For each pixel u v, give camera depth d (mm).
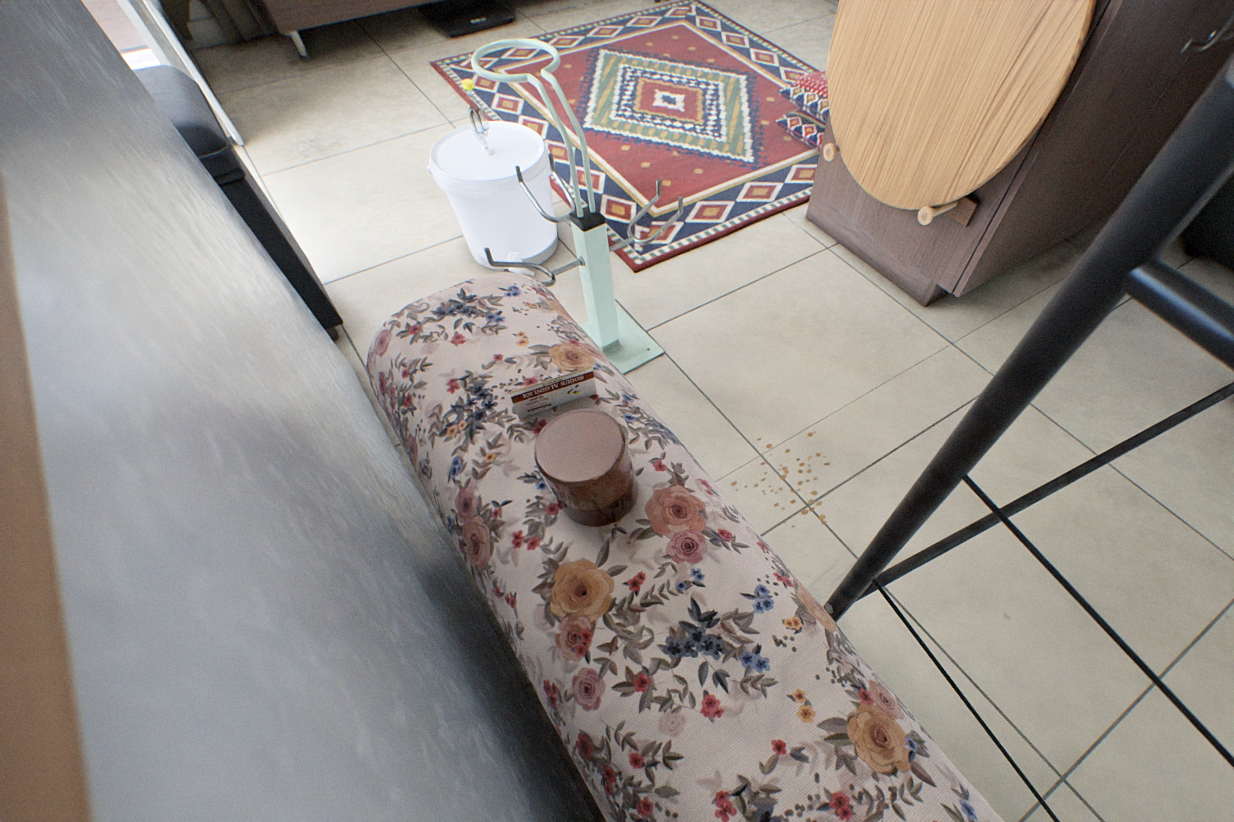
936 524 1008
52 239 239
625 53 1956
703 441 1093
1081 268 266
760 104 1786
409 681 350
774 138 1679
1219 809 780
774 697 412
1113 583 955
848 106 1126
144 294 302
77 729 91
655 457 524
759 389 1167
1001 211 1051
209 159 857
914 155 1060
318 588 297
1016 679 867
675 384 1169
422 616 483
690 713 405
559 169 1568
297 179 1528
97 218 301
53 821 79
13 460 111
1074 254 1427
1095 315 274
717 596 451
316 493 394
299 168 1555
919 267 1263
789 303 1307
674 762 393
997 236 1105
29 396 126
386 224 1432
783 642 435
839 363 1210
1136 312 1316
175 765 141
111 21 2019
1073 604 933
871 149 1126
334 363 916
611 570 460
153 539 185
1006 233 1119
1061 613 925
